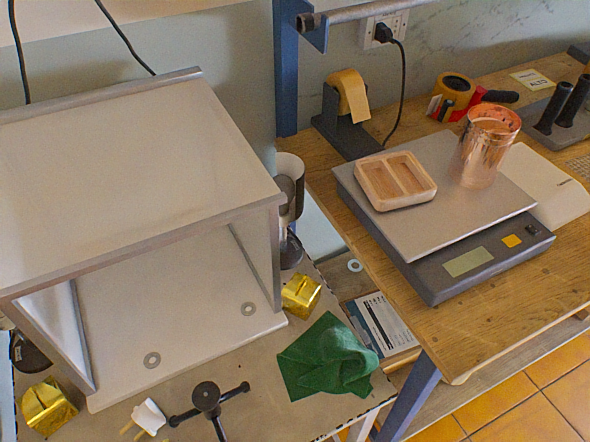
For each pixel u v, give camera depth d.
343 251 1.655
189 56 0.847
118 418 0.740
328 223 1.476
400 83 1.173
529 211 0.867
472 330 0.696
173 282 0.905
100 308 0.861
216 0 0.798
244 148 0.666
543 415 1.469
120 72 0.806
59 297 0.768
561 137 1.038
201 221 0.553
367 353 0.794
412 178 0.822
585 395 1.516
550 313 0.718
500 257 0.733
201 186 0.609
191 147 0.666
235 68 0.911
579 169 0.964
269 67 0.948
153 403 0.736
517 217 0.795
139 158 0.647
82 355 0.778
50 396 0.699
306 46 0.955
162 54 0.819
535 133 1.017
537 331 0.697
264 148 1.104
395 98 1.204
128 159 0.645
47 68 0.744
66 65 0.755
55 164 0.635
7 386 0.874
